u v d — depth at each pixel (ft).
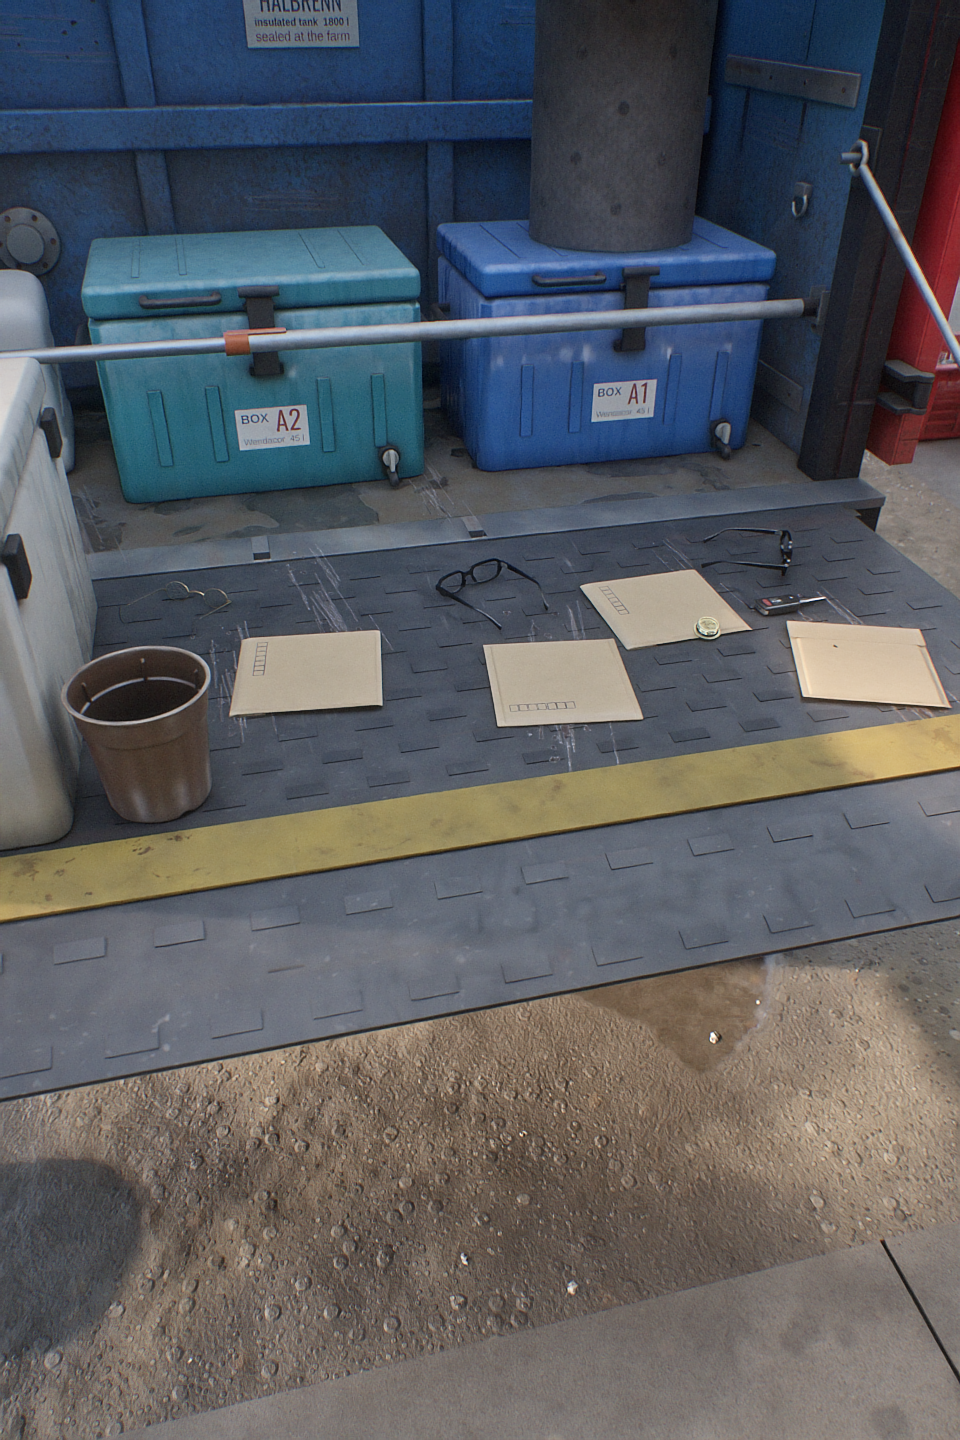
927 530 11.727
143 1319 4.845
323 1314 4.865
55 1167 5.460
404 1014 3.457
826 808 4.098
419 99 7.103
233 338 5.750
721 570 5.712
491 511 6.337
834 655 4.951
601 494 6.547
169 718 3.722
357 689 4.690
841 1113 5.729
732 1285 4.977
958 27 5.357
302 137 6.999
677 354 6.646
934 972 6.539
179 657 4.062
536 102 6.258
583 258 6.253
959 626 5.235
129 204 7.058
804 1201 5.318
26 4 6.329
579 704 4.616
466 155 7.368
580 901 3.766
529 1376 4.652
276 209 7.283
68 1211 5.266
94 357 5.644
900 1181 5.407
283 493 6.549
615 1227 5.206
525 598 5.459
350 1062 5.990
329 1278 4.999
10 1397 4.579
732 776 4.220
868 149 5.693
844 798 4.142
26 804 3.780
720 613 5.285
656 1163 5.486
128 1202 5.306
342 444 6.506
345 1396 4.585
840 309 6.184
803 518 6.268
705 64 6.039
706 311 6.291
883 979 6.492
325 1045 6.084
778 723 4.555
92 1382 4.629
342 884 3.746
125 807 3.969
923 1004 6.336
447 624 5.240
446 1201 5.314
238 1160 5.494
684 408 6.884
